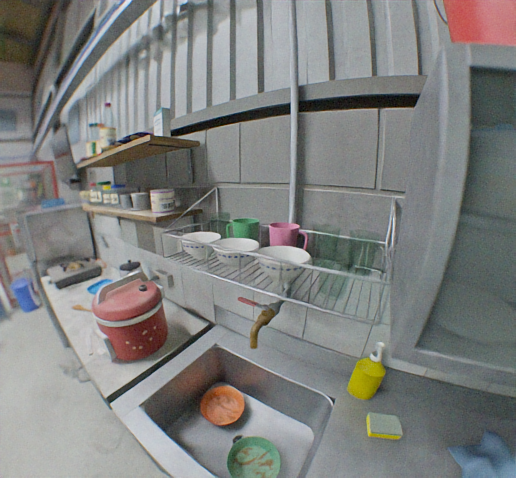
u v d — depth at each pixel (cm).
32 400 99.0
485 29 12.1
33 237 123.8
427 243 19.6
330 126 46.6
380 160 42.7
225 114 62.2
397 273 36.2
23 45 252.3
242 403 69.2
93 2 114.4
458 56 11.9
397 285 33.6
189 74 78.6
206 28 66.0
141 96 99.2
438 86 15.8
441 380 42.6
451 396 40.5
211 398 72.9
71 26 149.6
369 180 45.2
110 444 87.1
